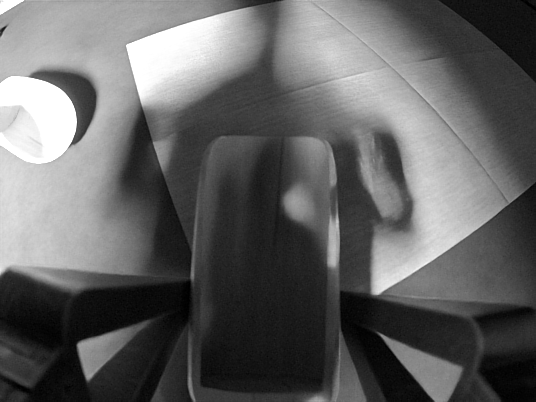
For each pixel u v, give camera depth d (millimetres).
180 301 101
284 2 269
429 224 159
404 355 132
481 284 147
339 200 165
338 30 244
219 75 211
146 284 74
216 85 206
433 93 209
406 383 79
